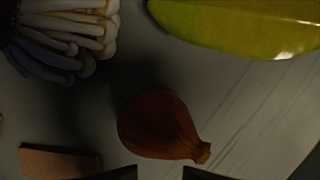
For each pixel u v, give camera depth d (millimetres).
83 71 158
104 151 211
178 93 190
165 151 150
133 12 191
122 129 155
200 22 142
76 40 154
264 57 135
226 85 181
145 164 203
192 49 184
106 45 164
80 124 214
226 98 182
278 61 170
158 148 149
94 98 207
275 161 178
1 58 230
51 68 182
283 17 129
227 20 138
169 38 187
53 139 223
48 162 215
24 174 226
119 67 199
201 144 144
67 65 153
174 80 190
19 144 236
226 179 68
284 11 125
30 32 130
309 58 165
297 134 172
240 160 185
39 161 218
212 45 142
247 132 181
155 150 151
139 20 191
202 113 188
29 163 222
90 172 205
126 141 156
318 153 1095
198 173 79
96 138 212
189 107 189
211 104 185
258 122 178
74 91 212
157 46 190
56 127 221
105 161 212
